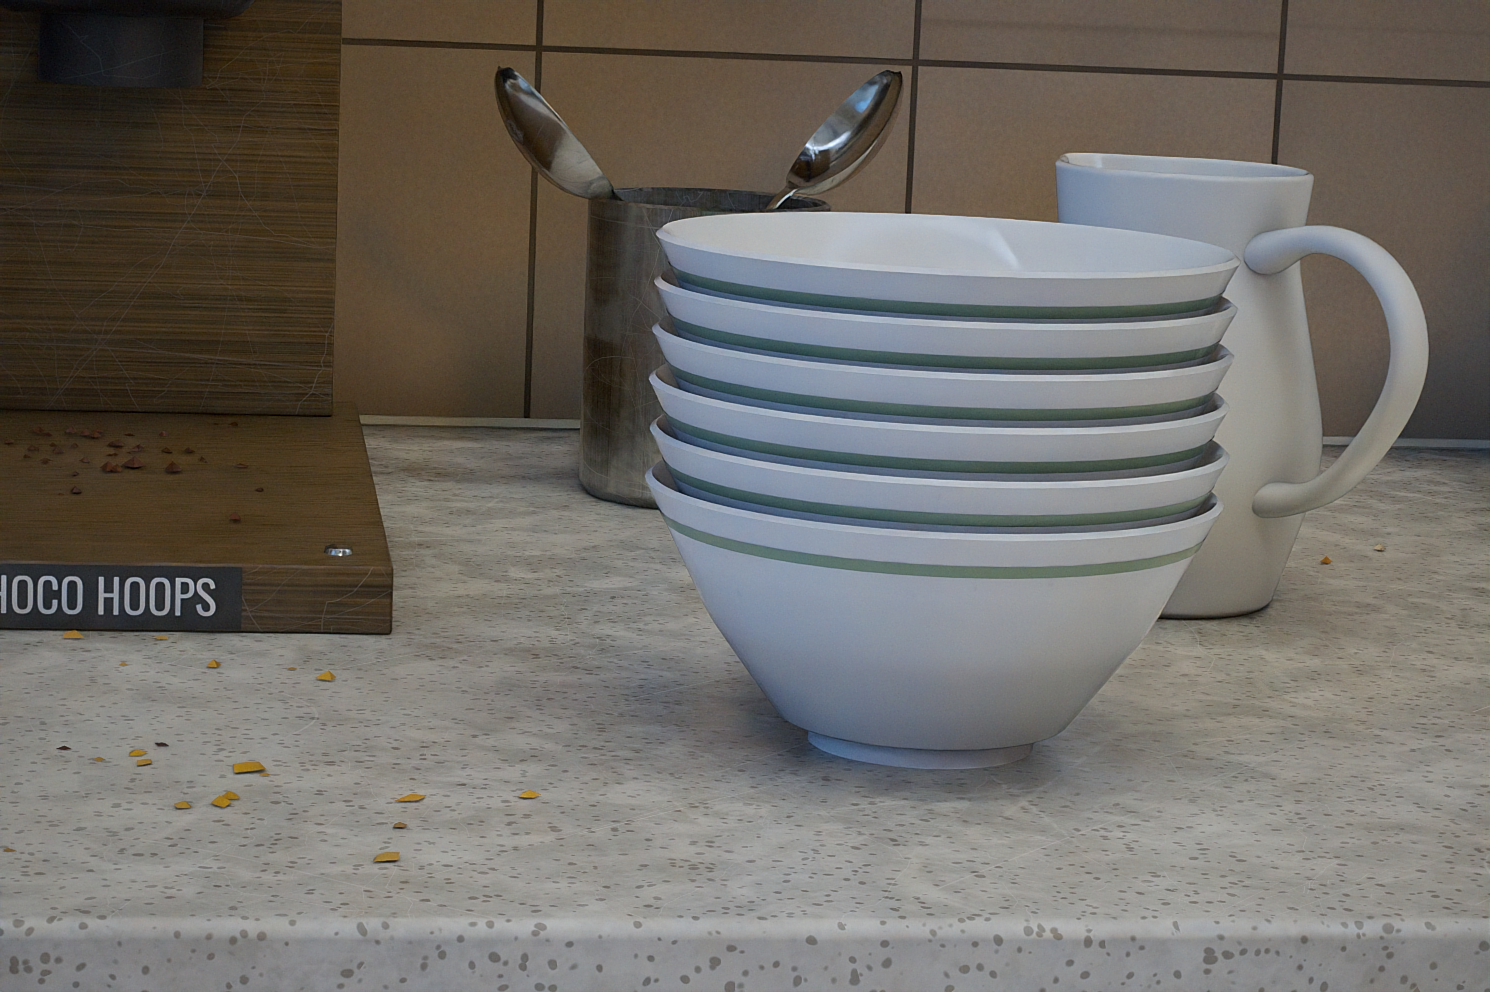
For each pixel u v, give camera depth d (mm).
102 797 803
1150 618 860
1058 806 833
